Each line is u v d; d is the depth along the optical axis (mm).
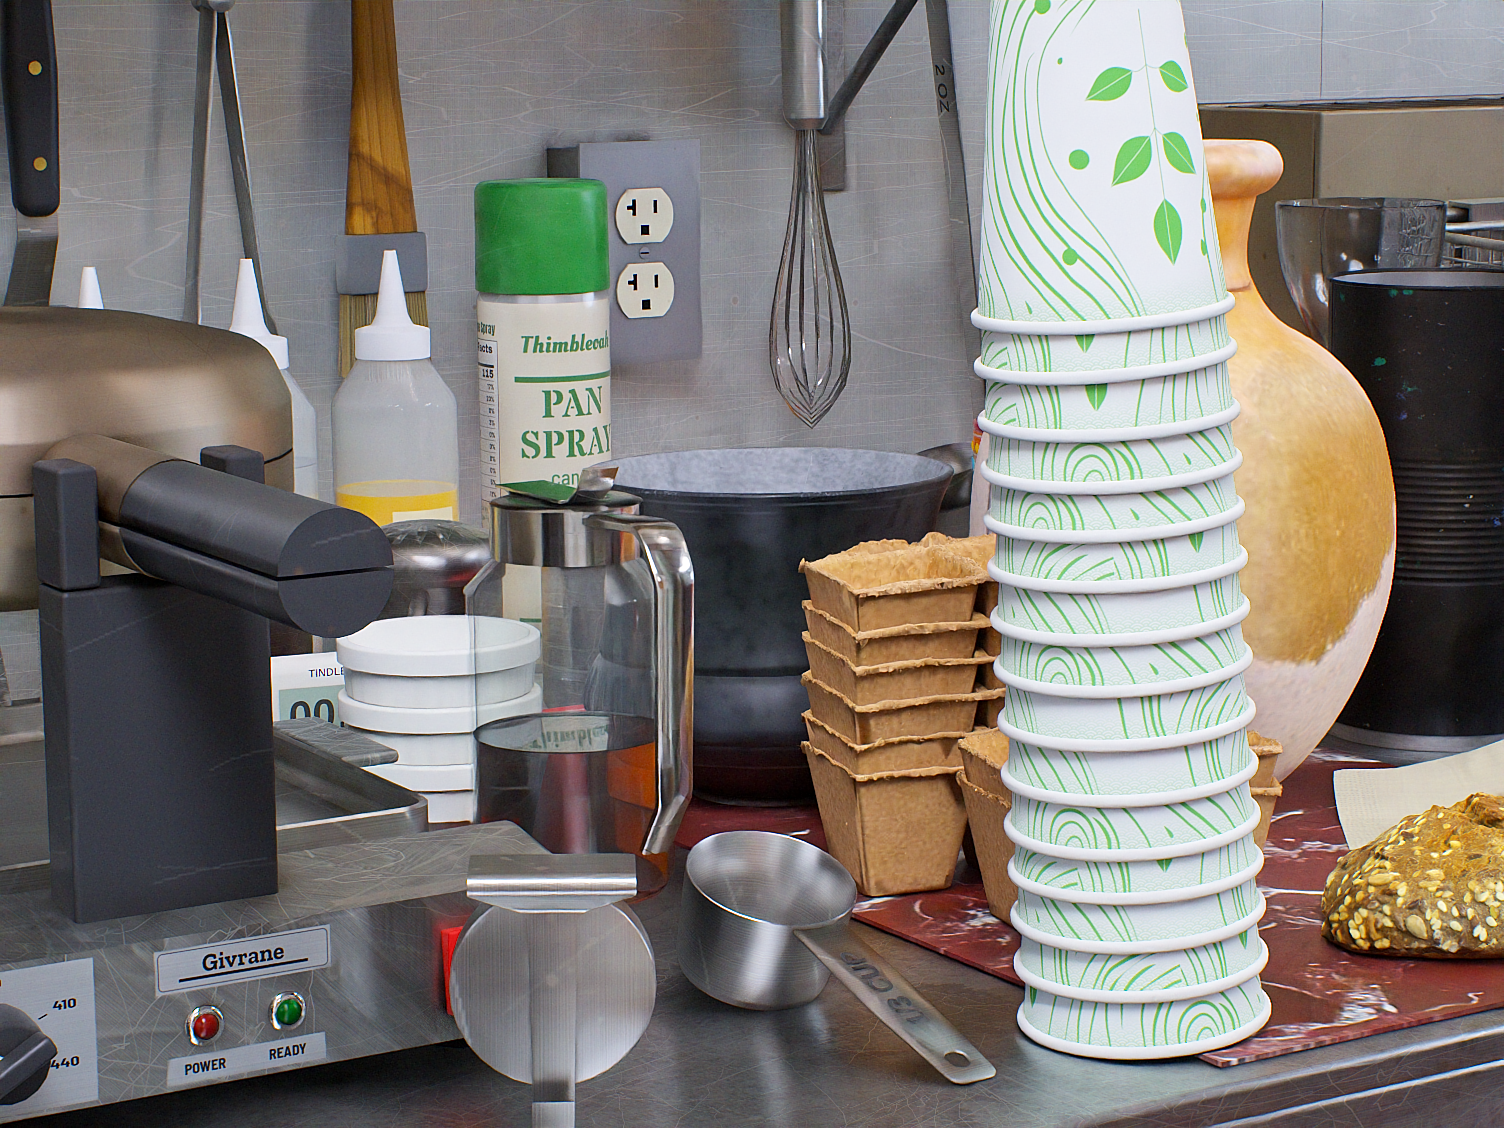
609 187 1777
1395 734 1474
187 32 1693
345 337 1721
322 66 1734
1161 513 1016
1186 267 1010
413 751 1282
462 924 1035
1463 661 1462
